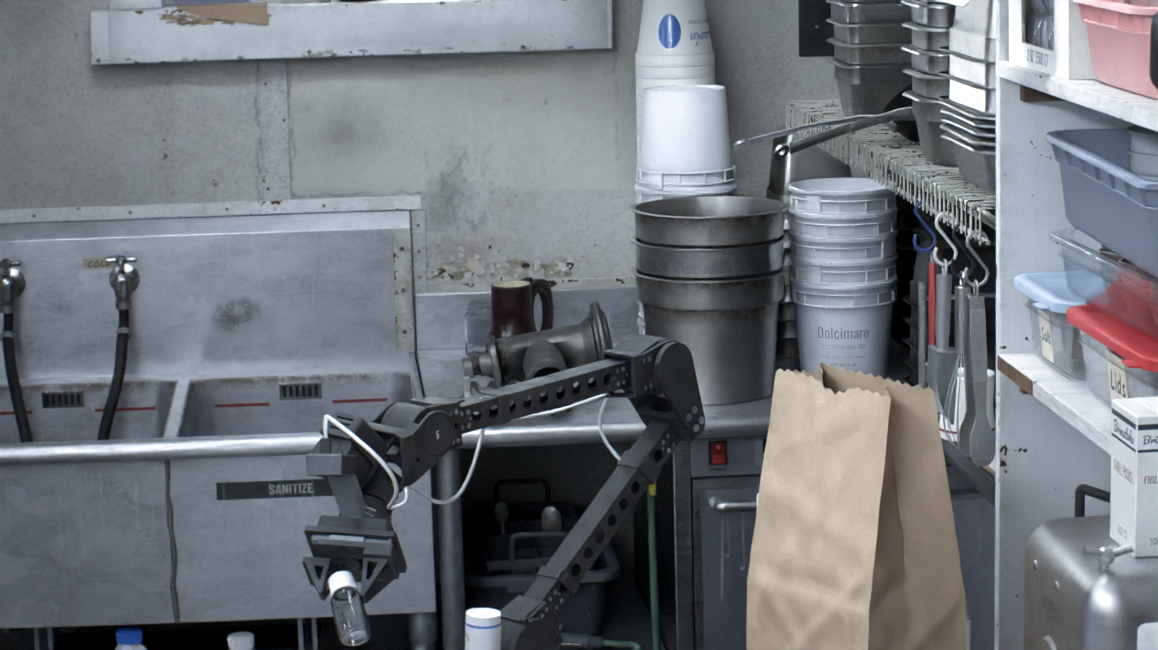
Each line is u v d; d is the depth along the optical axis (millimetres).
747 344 4599
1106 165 2939
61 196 4996
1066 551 2658
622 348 3319
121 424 4975
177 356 5041
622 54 5139
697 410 3352
